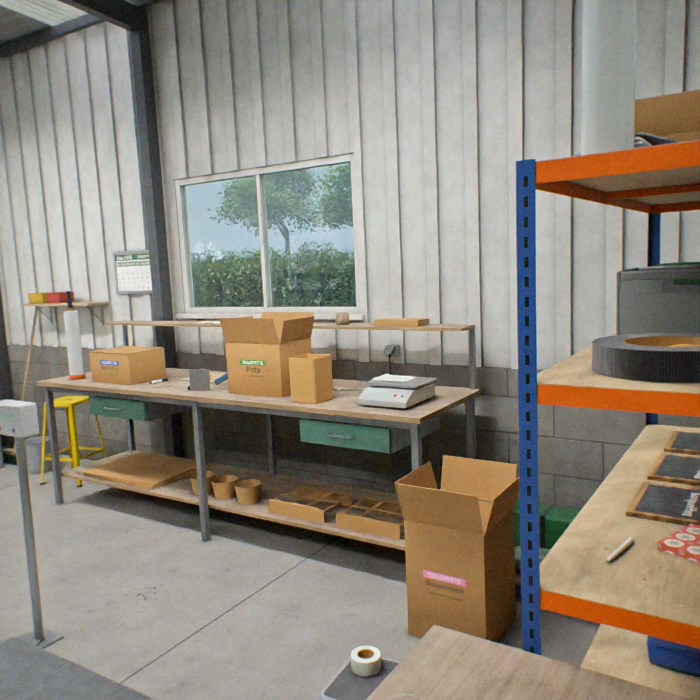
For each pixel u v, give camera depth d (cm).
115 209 534.4
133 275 532.2
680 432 243.2
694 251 319.0
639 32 319.9
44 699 254.6
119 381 442.5
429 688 123.5
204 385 404.1
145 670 276.8
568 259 348.6
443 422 400.3
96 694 255.7
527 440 133.3
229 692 259.7
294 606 321.8
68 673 270.1
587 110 126.2
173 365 516.5
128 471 467.7
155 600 334.5
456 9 366.0
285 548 388.0
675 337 145.1
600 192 184.0
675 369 124.6
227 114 459.6
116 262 541.1
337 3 405.0
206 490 400.9
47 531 432.3
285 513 379.0
